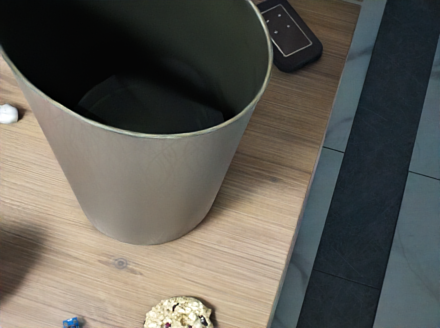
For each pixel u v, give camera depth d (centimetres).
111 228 87.8
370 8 204.2
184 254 90.9
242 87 78.2
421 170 182.0
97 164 72.1
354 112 188.9
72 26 82.7
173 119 87.7
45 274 89.2
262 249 91.5
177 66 87.5
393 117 188.6
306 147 98.2
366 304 166.3
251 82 74.6
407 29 201.3
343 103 190.0
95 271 89.6
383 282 168.7
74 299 88.0
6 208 92.9
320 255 171.2
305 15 108.0
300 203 94.5
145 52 88.0
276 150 97.8
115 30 85.2
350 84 192.7
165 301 87.0
